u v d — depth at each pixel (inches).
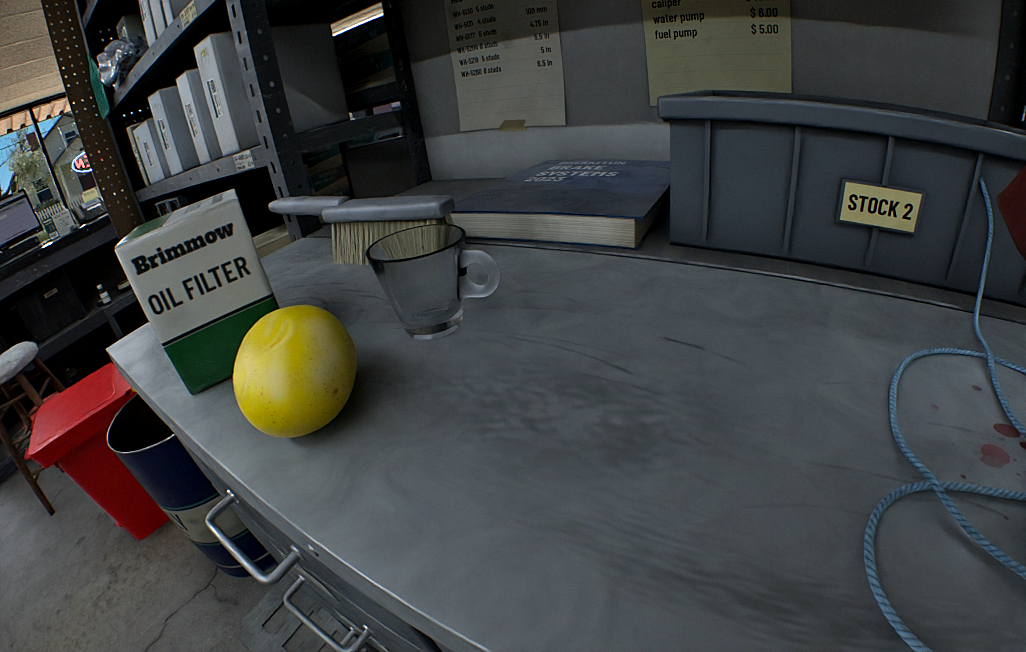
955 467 5.50
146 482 33.12
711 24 17.40
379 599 6.26
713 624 4.59
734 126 11.53
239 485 7.87
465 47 24.10
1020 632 3.11
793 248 12.53
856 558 4.81
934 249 9.95
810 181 11.18
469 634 4.92
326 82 26.96
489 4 21.84
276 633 36.62
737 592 4.87
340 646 14.98
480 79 25.04
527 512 6.49
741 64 17.84
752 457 6.71
